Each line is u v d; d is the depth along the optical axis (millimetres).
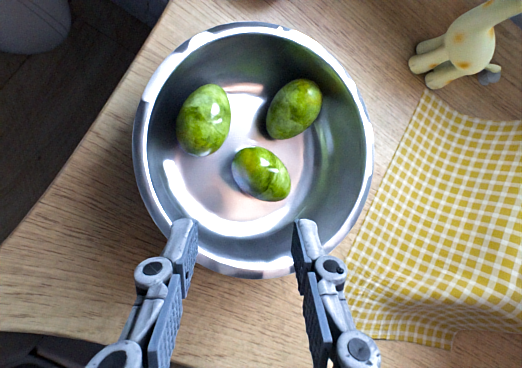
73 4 904
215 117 240
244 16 302
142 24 961
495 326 334
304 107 260
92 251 253
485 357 400
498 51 425
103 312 255
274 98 273
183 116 239
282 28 233
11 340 659
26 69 864
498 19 290
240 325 294
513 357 414
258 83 293
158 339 122
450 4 398
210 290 284
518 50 437
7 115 848
